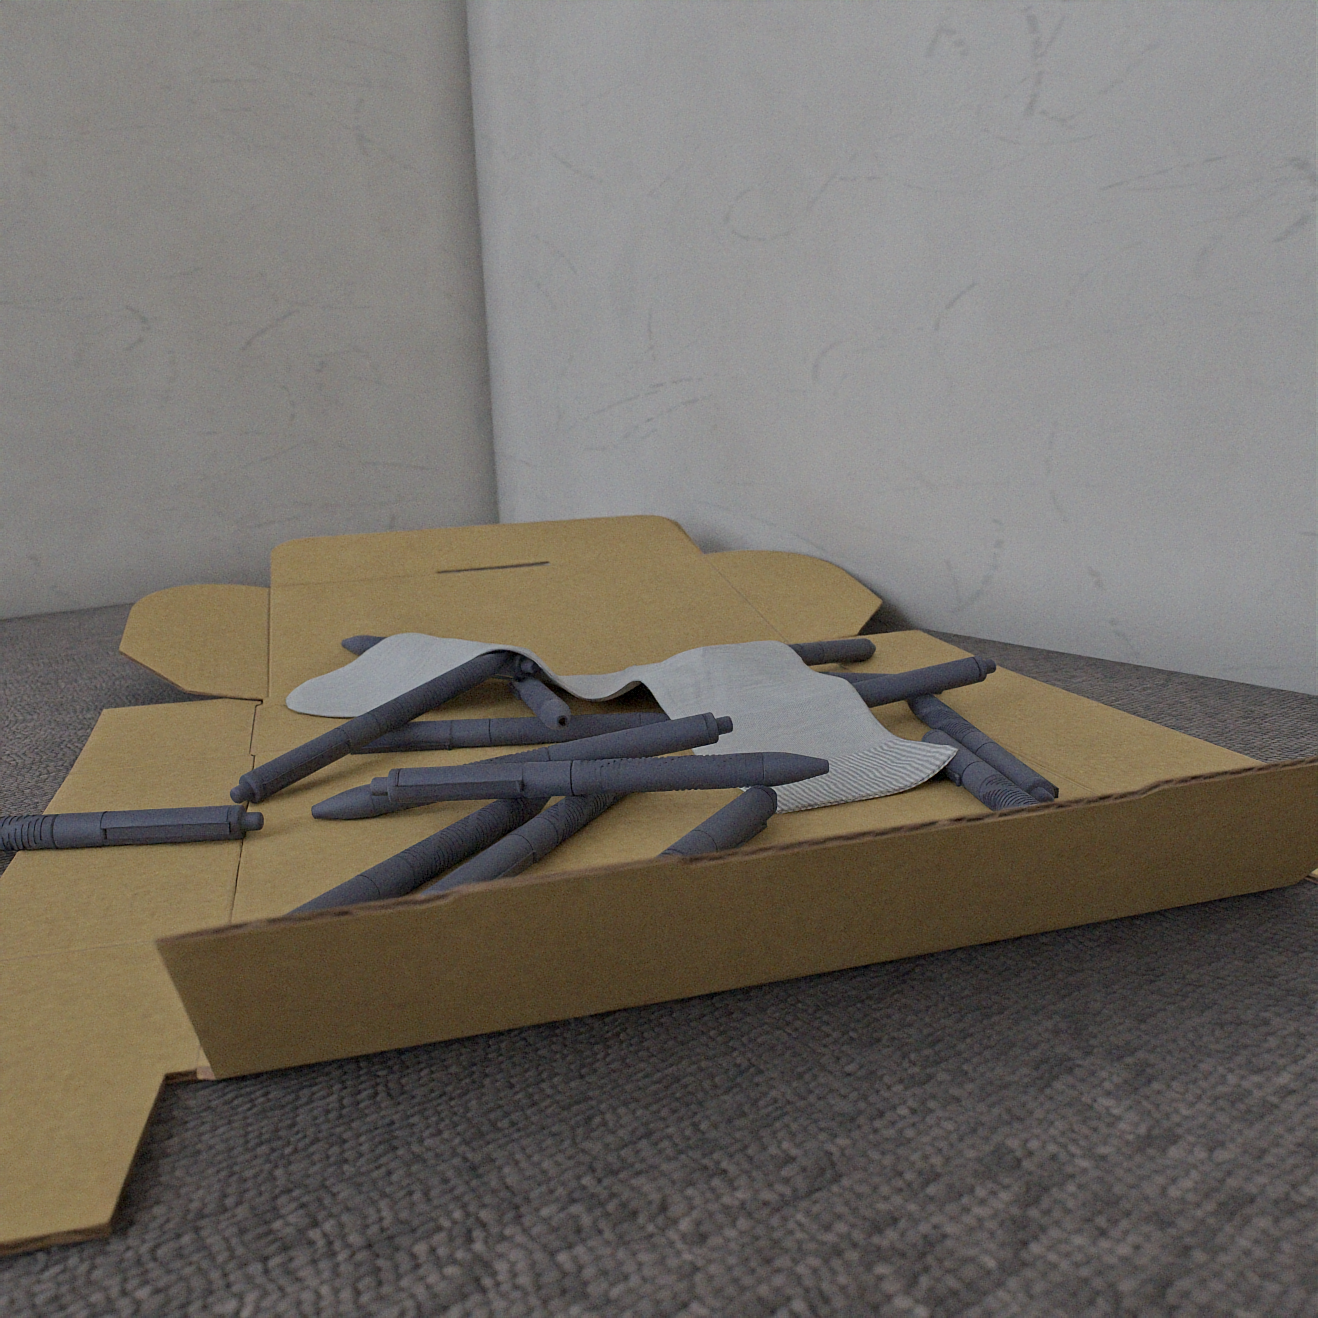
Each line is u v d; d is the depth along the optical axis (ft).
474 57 3.285
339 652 1.981
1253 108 1.603
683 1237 0.633
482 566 2.386
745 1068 0.793
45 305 2.791
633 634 2.075
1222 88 1.633
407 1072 0.804
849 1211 0.647
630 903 0.698
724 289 2.567
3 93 2.677
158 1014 0.874
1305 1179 0.653
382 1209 0.665
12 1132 0.727
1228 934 0.952
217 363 3.037
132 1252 0.635
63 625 2.696
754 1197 0.663
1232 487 1.712
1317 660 1.649
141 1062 0.807
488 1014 0.798
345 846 1.210
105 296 2.863
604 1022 0.860
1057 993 0.872
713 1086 0.773
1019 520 2.029
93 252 2.834
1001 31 1.908
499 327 3.395
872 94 2.148
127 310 2.896
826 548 2.430
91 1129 0.729
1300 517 1.638
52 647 2.429
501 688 1.847
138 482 2.968
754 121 2.411
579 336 3.062
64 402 2.845
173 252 2.938
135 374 2.928
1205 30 1.640
